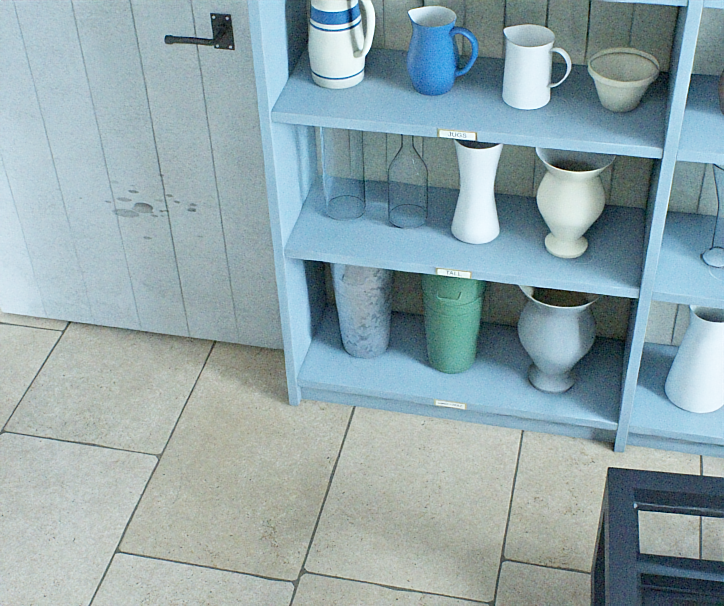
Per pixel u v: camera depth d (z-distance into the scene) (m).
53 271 3.266
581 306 2.713
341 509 2.835
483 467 2.923
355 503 2.848
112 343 3.325
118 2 2.640
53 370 3.247
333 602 2.631
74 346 3.321
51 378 3.223
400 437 3.011
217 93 2.742
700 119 2.427
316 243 2.768
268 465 2.952
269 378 3.194
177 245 3.093
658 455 2.935
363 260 2.724
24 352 3.308
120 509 2.858
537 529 2.769
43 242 3.199
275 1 2.446
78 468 2.965
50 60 2.789
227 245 3.052
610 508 2.258
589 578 2.658
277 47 2.502
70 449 3.016
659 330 3.075
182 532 2.797
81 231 3.139
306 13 2.698
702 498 2.287
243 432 3.042
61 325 3.392
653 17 2.509
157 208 3.023
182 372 3.224
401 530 2.780
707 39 2.514
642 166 2.759
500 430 3.018
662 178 2.390
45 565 2.736
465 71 2.486
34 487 2.921
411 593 2.643
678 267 2.654
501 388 2.994
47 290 3.323
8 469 2.970
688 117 2.435
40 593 2.676
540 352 2.843
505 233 2.773
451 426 3.034
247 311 3.196
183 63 2.708
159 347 3.306
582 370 3.035
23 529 2.820
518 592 2.635
